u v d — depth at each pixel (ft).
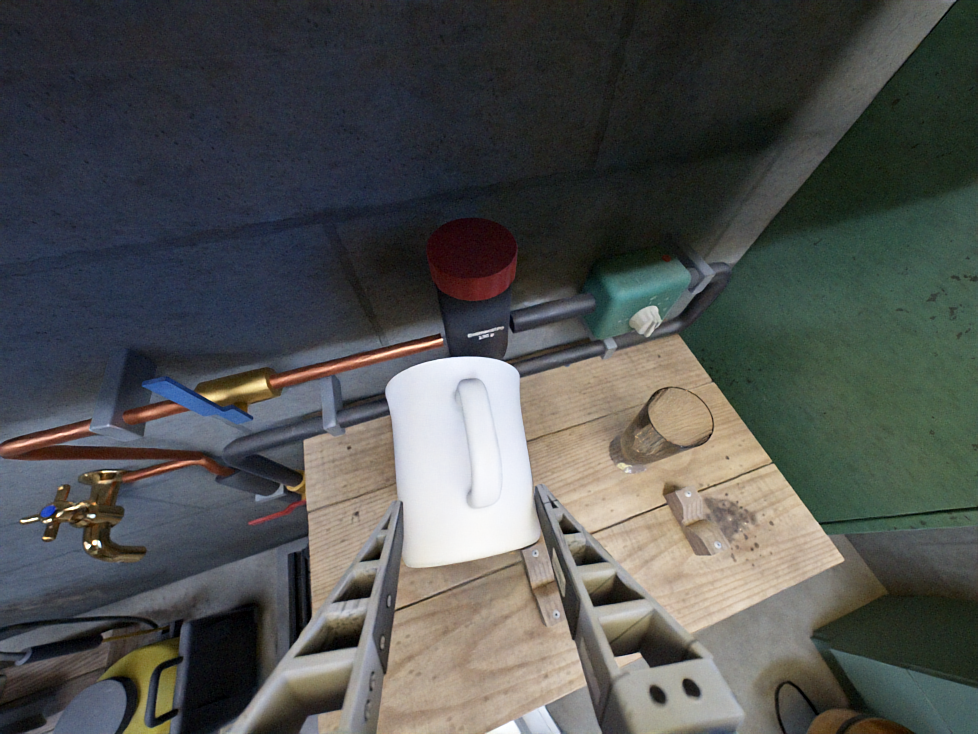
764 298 1.701
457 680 1.183
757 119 1.077
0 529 1.679
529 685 1.182
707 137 1.068
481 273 0.802
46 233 0.734
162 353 1.097
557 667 1.209
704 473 1.575
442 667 1.199
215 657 2.852
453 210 0.999
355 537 1.395
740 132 1.093
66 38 0.533
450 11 0.644
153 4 0.532
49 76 0.559
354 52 0.649
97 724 2.280
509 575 1.345
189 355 1.139
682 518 1.420
